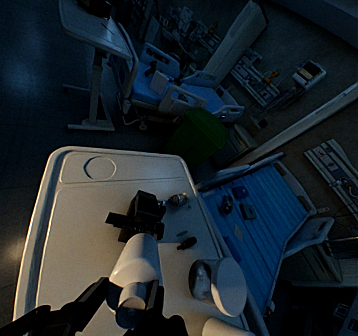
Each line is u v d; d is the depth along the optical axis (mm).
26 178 828
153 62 1356
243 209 1049
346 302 1320
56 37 1821
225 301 204
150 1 3748
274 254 996
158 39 3815
